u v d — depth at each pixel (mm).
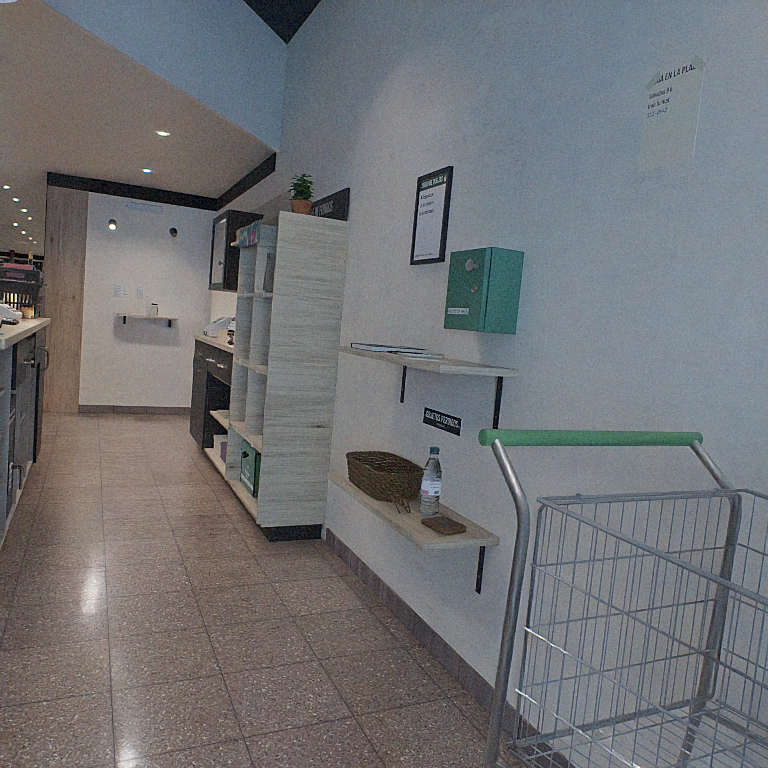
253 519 3438
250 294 3429
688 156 1333
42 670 1891
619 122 1516
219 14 3546
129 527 3158
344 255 3105
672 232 1363
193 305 6531
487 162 2024
